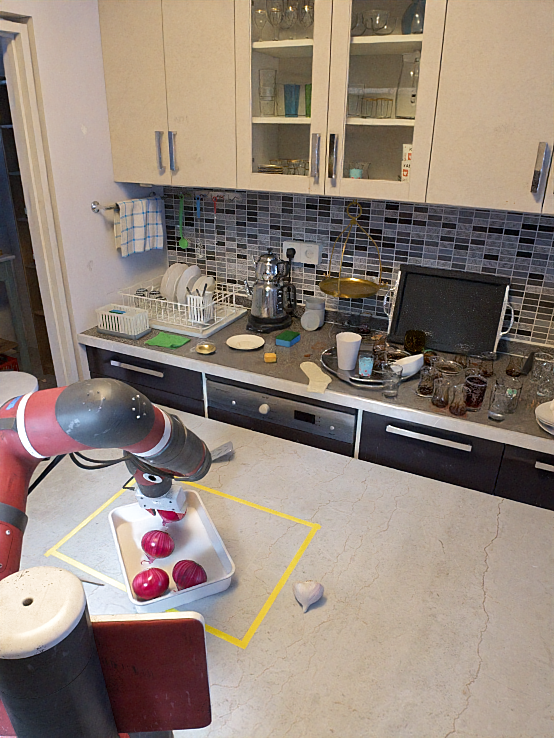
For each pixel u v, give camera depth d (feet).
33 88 5.657
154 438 2.760
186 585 3.715
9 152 10.474
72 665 1.238
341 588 3.923
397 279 6.813
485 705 3.085
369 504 4.819
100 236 7.075
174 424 2.982
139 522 4.544
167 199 8.095
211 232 7.977
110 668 1.439
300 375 5.984
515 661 3.356
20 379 7.255
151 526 4.501
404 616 3.693
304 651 3.431
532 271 6.212
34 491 4.894
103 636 1.387
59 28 5.774
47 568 1.345
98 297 7.279
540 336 6.456
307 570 4.083
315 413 5.948
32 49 5.595
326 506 4.787
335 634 3.554
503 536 4.440
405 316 6.869
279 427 6.257
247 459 5.447
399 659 3.379
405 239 6.739
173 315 7.380
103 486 4.992
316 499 4.876
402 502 4.849
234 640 3.499
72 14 5.884
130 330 6.868
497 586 3.940
